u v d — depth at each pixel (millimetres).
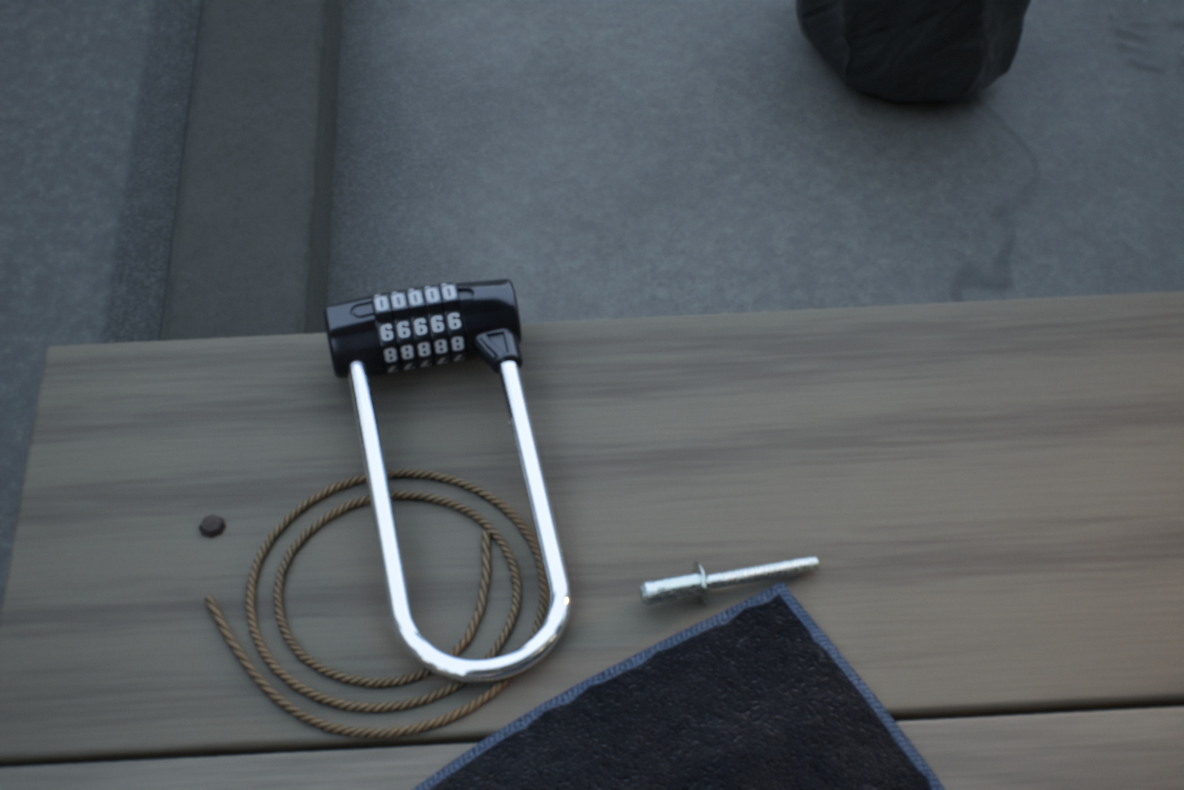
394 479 562
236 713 513
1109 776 496
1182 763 498
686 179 1780
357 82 1876
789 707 506
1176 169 1774
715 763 496
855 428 571
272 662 520
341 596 536
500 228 1744
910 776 495
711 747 499
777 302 1679
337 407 580
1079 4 1927
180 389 586
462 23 1929
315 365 591
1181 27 1901
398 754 504
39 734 510
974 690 513
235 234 1593
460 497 557
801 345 592
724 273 1703
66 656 526
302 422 577
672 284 1695
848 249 1718
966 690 513
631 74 1875
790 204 1756
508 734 505
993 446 565
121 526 553
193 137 1670
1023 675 515
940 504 552
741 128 1822
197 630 530
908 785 493
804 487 557
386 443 571
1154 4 1925
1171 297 601
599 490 558
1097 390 578
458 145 1816
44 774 503
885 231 1731
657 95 1854
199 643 528
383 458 552
